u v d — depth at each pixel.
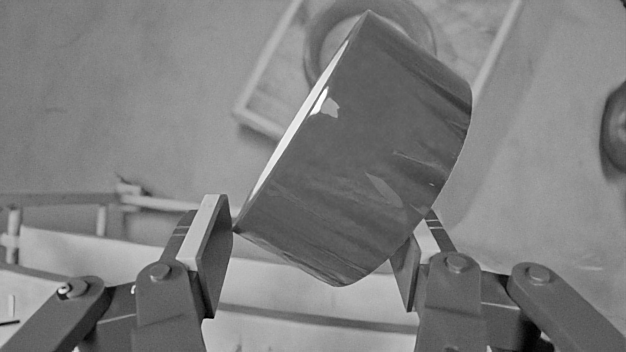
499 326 0.083
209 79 1.280
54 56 1.331
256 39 1.273
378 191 0.094
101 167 1.300
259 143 1.260
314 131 0.090
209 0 1.291
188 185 1.273
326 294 0.636
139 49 1.304
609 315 0.237
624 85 1.060
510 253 1.187
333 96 0.089
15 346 0.064
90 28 1.323
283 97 1.025
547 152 1.188
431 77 0.101
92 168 1.302
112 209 1.291
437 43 0.999
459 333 0.063
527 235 1.185
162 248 0.661
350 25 1.011
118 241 0.670
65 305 0.075
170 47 1.295
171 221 1.273
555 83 1.193
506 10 0.988
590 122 1.180
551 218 1.181
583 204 1.173
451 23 0.998
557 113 1.190
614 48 1.180
